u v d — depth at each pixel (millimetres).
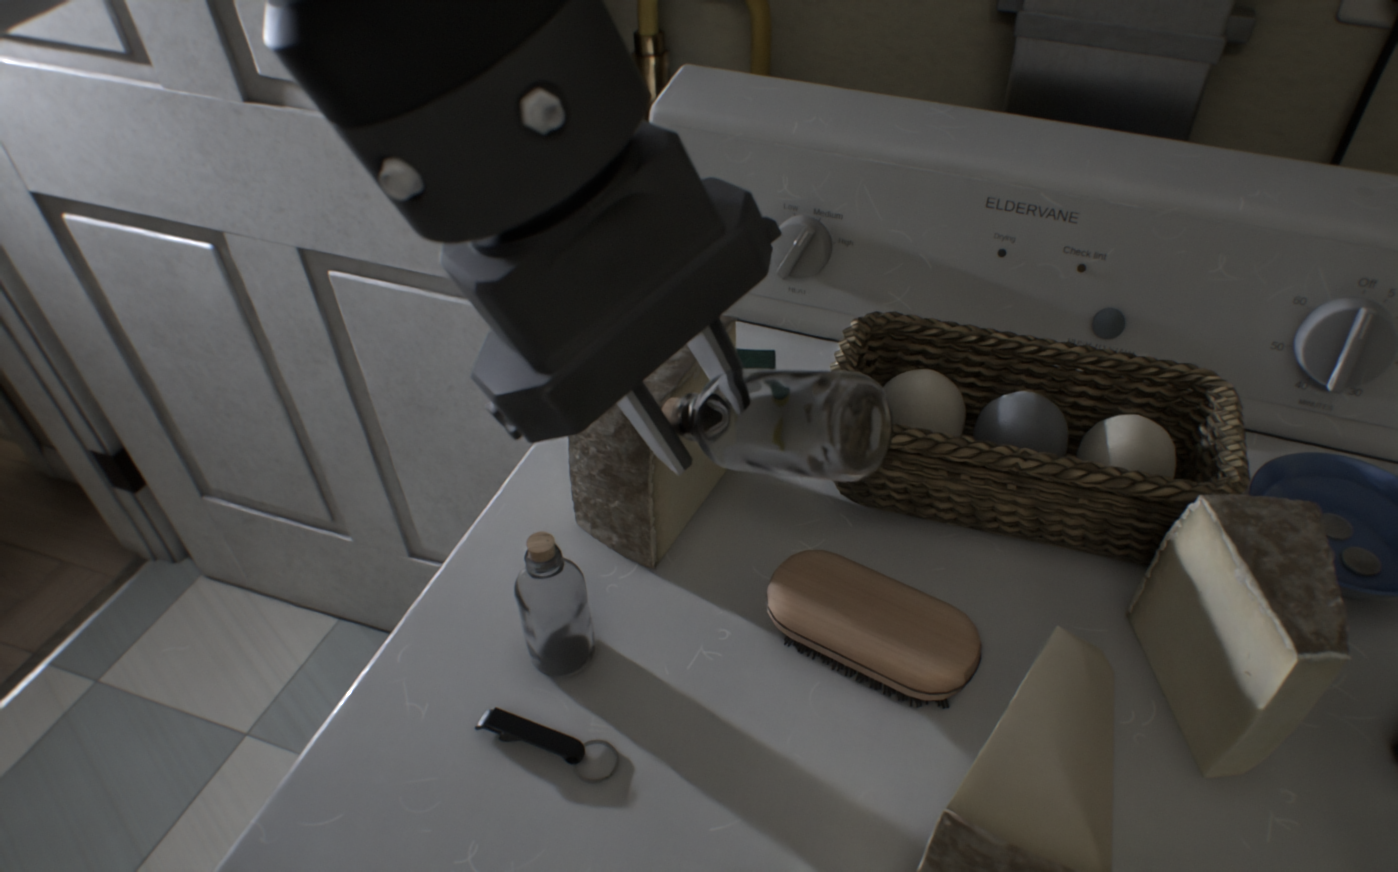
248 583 1748
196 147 1063
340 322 1197
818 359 795
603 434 581
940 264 754
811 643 556
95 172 1141
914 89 890
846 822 512
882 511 674
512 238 301
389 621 1672
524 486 686
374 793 519
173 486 1594
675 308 338
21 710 1587
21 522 1883
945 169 723
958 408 660
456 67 248
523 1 249
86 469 1655
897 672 531
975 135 734
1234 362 719
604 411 341
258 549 1648
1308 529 499
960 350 696
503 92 256
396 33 239
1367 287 670
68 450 1647
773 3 879
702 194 327
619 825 509
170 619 1723
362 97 253
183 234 1179
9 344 1462
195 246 1178
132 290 1277
